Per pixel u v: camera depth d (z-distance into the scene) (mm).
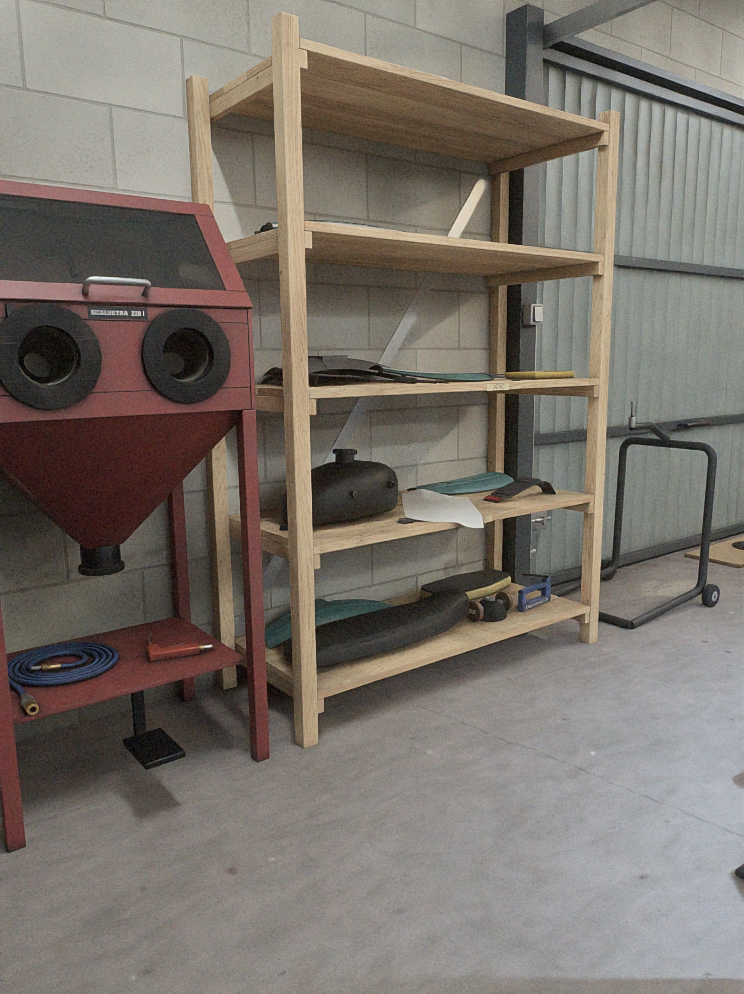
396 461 2638
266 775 1822
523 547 2949
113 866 1500
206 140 2034
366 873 1470
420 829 1606
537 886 1428
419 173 2530
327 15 2249
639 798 1708
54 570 1995
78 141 1888
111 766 1871
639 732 2008
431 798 1718
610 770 1825
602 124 2302
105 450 1603
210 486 2198
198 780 1804
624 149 3228
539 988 1198
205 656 1868
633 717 2091
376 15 2349
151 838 1586
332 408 2449
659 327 3552
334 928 1329
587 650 2572
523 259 2310
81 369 1490
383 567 2668
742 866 1456
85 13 1859
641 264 3350
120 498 1707
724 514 4140
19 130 1808
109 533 1755
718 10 3398
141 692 1711
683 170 3497
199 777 1817
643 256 3399
